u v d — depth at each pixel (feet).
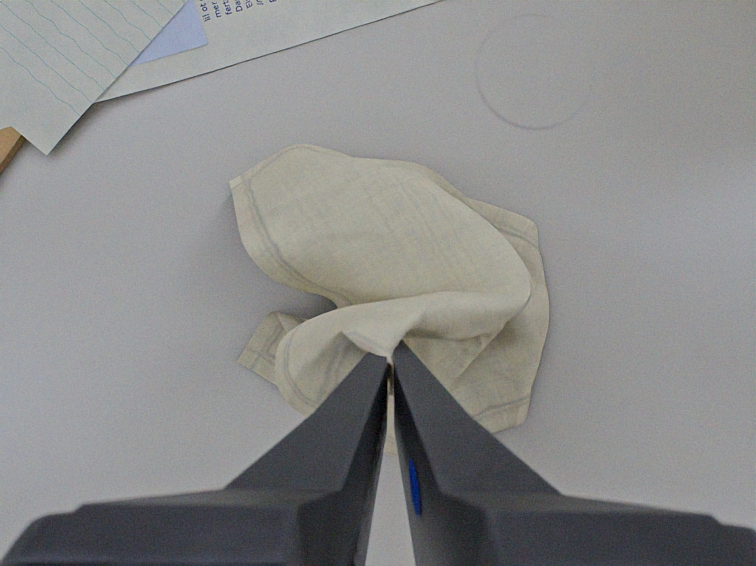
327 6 0.815
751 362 0.778
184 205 0.791
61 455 0.760
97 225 0.787
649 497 0.761
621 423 0.769
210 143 0.799
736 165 0.801
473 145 0.801
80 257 0.783
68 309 0.777
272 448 0.259
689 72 0.813
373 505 0.336
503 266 0.571
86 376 0.769
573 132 0.804
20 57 0.785
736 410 0.772
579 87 0.810
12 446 0.760
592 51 0.815
